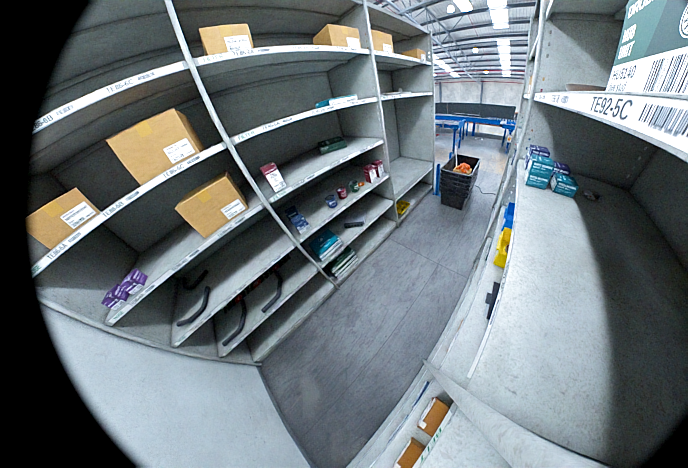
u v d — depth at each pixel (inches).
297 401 25.46
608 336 4.94
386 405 25.61
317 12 25.17
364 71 38.21
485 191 91.69
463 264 56.70
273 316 43.28
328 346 38.68
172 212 23.97
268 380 28.84
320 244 48.11
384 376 31.56
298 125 46.75
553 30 12.14
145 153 9.98
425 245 66.89
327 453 16.02
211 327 26.92
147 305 13.73
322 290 51.48
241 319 29.70
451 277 53.41
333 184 57.70
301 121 47.03
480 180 102.41
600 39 8.69
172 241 20.44
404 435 9.08
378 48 35.66
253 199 28.90
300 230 37.17
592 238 11.15
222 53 12.96
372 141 48.96
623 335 4.43
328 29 24.13
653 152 9.92
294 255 49.11
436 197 93.17
